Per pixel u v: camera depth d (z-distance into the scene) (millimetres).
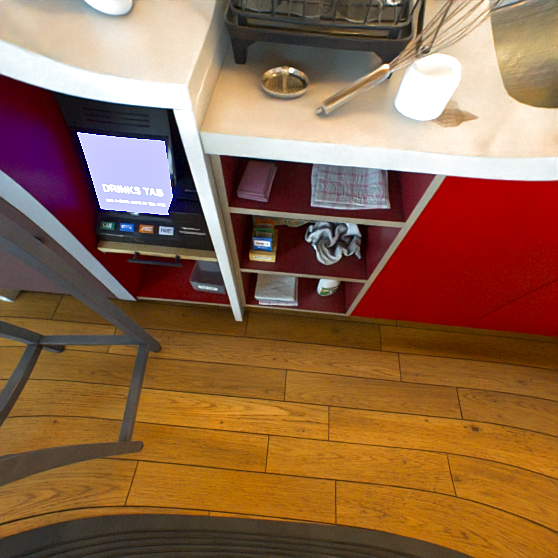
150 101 419
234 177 681
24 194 645
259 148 478
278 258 906
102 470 973
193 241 824
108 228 829
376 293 953
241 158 718
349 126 481
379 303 1018
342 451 1020
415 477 994
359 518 938
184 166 794
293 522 925
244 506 940
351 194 671
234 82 528
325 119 487
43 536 915
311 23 492
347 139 466
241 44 526
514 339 1235
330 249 923
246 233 946
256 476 978
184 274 1184
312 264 900
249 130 467
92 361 1130
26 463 553
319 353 1175
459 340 1223
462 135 481
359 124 485
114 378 1104
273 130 469
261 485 967
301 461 1002
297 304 1139
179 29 458
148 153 728
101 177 770
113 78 398
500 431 1072
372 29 492
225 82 527
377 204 654
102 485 956
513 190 541
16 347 1147
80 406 1057
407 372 1154
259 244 852
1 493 962
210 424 1044
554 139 474
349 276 885
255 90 519
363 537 916
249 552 891
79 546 902
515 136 480
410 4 512
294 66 560
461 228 643
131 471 972
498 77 552
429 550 918
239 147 480
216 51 515
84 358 1134
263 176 660
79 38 423
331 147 465
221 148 485
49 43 409
